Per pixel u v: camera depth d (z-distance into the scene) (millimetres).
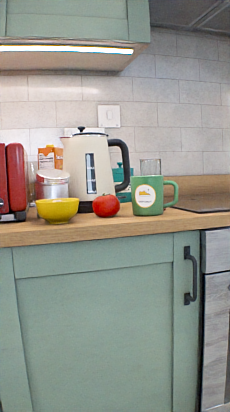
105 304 768
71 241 703
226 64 1425
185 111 1390
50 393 751
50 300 730
